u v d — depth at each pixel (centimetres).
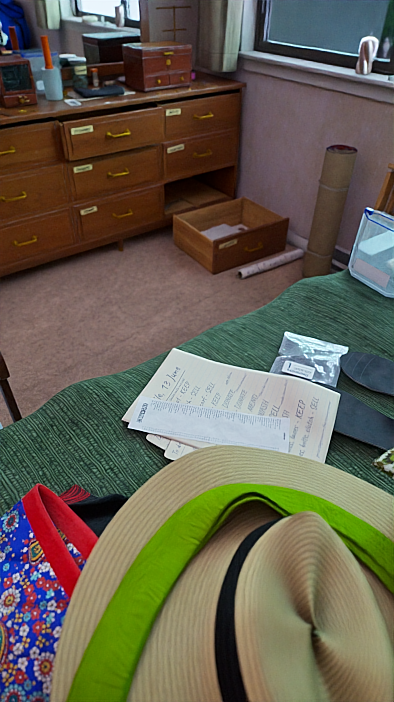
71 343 201.8
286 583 43.4
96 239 246.9
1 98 199.1
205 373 90.1
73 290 234.5
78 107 202.4
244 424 80.0
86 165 220.4
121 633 43.1
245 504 53.7
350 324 100.9
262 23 242.1
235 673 37.3
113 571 48.7
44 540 57.7
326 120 222.8
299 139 240.5
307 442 77.1
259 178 276.3
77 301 226.9
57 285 237.9
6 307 222.3
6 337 204.5
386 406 84.6
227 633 39.9
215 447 60.0
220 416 81.4
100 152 216.3
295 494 55.4
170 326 212.1
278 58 232.0
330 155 201.6
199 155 253.4
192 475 56.5
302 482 58.1
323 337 99.6
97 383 85.8
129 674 40.3
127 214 245.5
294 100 233.5
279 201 270.2
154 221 263.8
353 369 90.1
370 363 91.4
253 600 40.7
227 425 79.8
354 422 79.5
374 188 216.0
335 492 57.5
